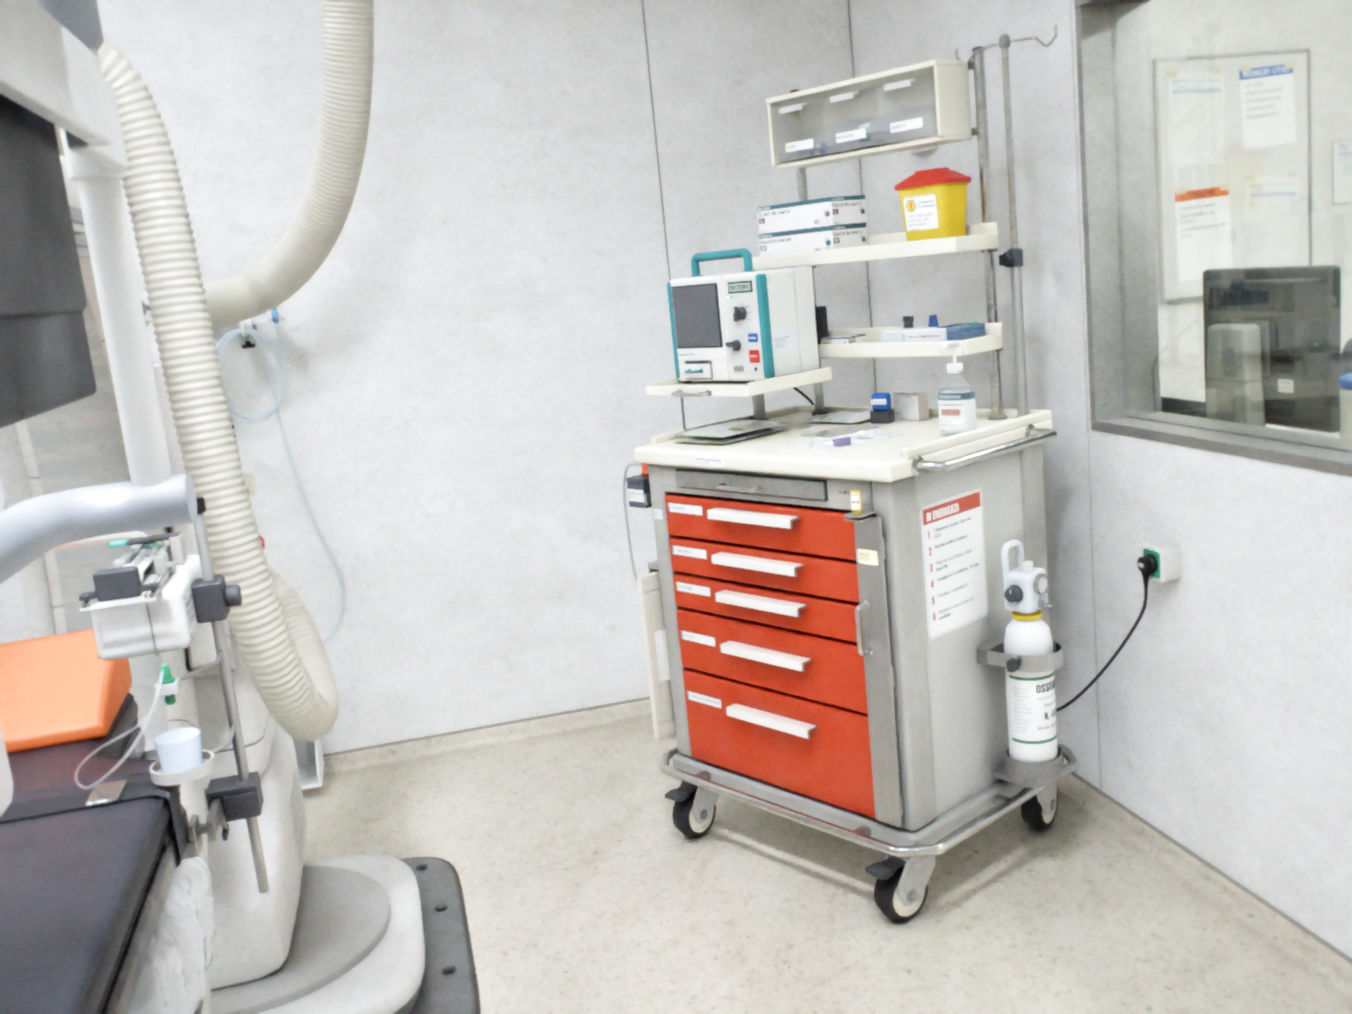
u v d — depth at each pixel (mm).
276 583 2432
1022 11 2870
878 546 2471
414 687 3834
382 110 3544
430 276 3649
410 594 3785
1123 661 2845
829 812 2742
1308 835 2316
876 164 3784
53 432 2203
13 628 3533
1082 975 2380
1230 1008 2233
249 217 3506
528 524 3836
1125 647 2829
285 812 2627
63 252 784
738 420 3046
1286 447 2277
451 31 3553
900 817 2575
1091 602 2944
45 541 927
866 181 3875
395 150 3570
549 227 3707
